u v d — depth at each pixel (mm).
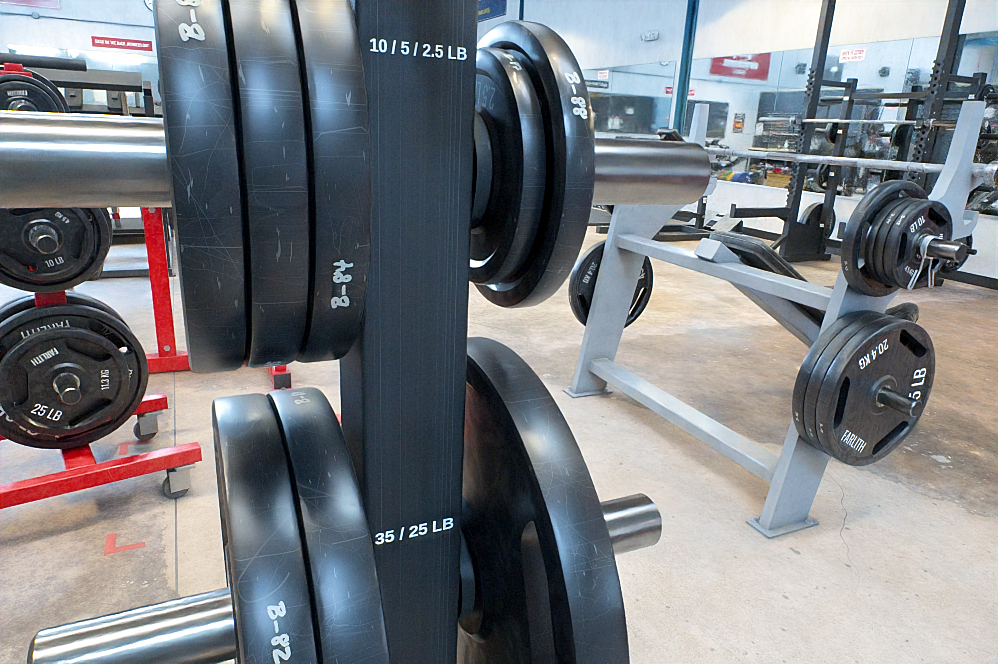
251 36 294
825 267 6622
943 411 3154
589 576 401
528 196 403
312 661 357
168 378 3079
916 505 2316
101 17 13585
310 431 434
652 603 1767
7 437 1945
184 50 282
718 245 2422
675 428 2826
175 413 2728
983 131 5489
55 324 1948
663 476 2425
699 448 2656
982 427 2995
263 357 369
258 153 294
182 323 3880
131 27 13846
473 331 4007
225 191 292
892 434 2039
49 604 1656
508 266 437
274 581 362
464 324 457
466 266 445
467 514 539
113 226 5687
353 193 316
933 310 5098
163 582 1753
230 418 437
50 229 1853
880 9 6701
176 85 279
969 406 3231
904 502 2331
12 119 339
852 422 1912
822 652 1627
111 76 4466
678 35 9365
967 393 3402
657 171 504
